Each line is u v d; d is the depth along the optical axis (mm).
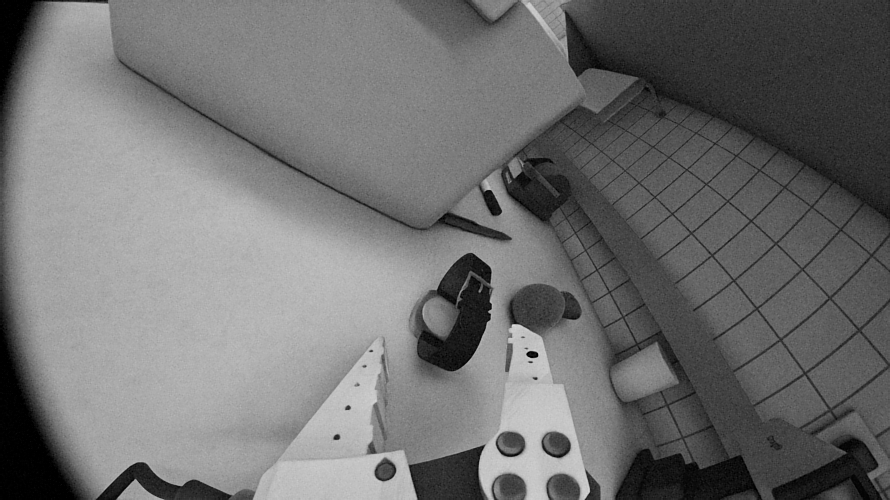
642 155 494
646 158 481
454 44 86
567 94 117
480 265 134
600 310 394
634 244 365
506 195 443
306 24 56
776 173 239
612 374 248
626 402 221
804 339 128
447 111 110
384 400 55
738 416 127
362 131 104
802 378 108
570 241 534
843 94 89
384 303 109
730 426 126
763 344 169
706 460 135
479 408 102
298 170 108
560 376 178
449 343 85
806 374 107
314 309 75
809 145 174
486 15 71
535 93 113
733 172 308
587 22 524
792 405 101
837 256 127
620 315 361
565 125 797
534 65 101
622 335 338
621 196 489
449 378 105
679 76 391
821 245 151
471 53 91
